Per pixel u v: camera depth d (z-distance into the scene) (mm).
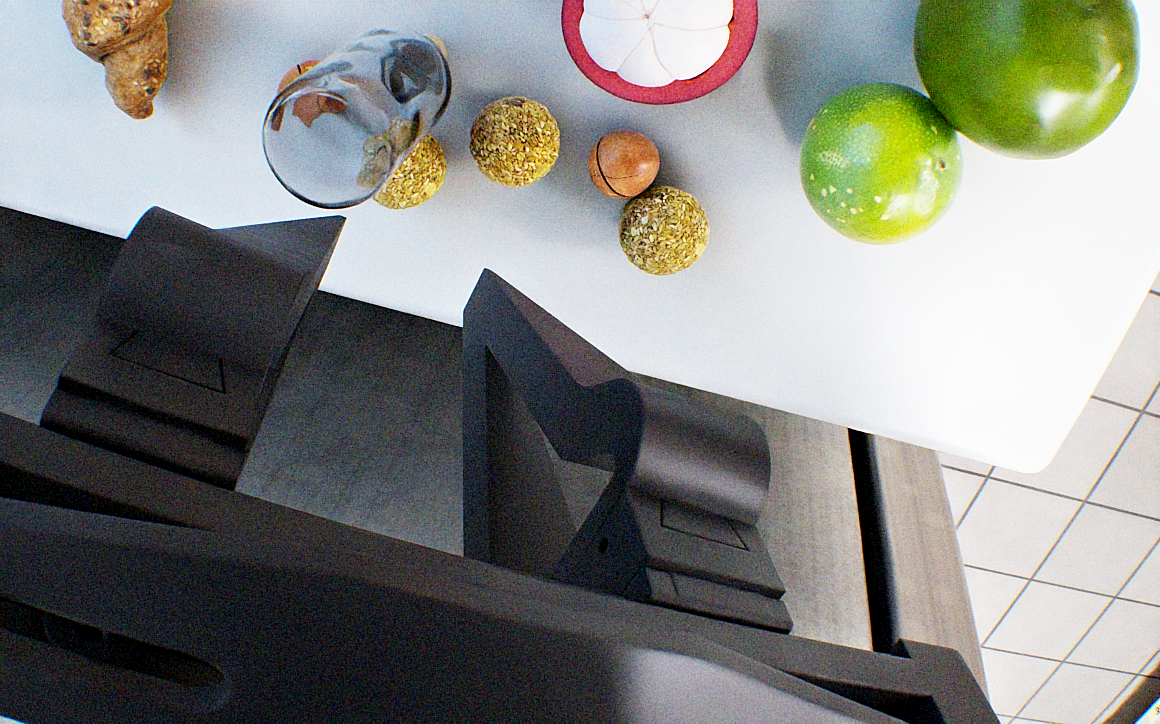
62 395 77
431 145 331
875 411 381
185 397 84
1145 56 281
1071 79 224
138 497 72
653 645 67
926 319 354
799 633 399
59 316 473
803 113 319
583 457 120
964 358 360
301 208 373
